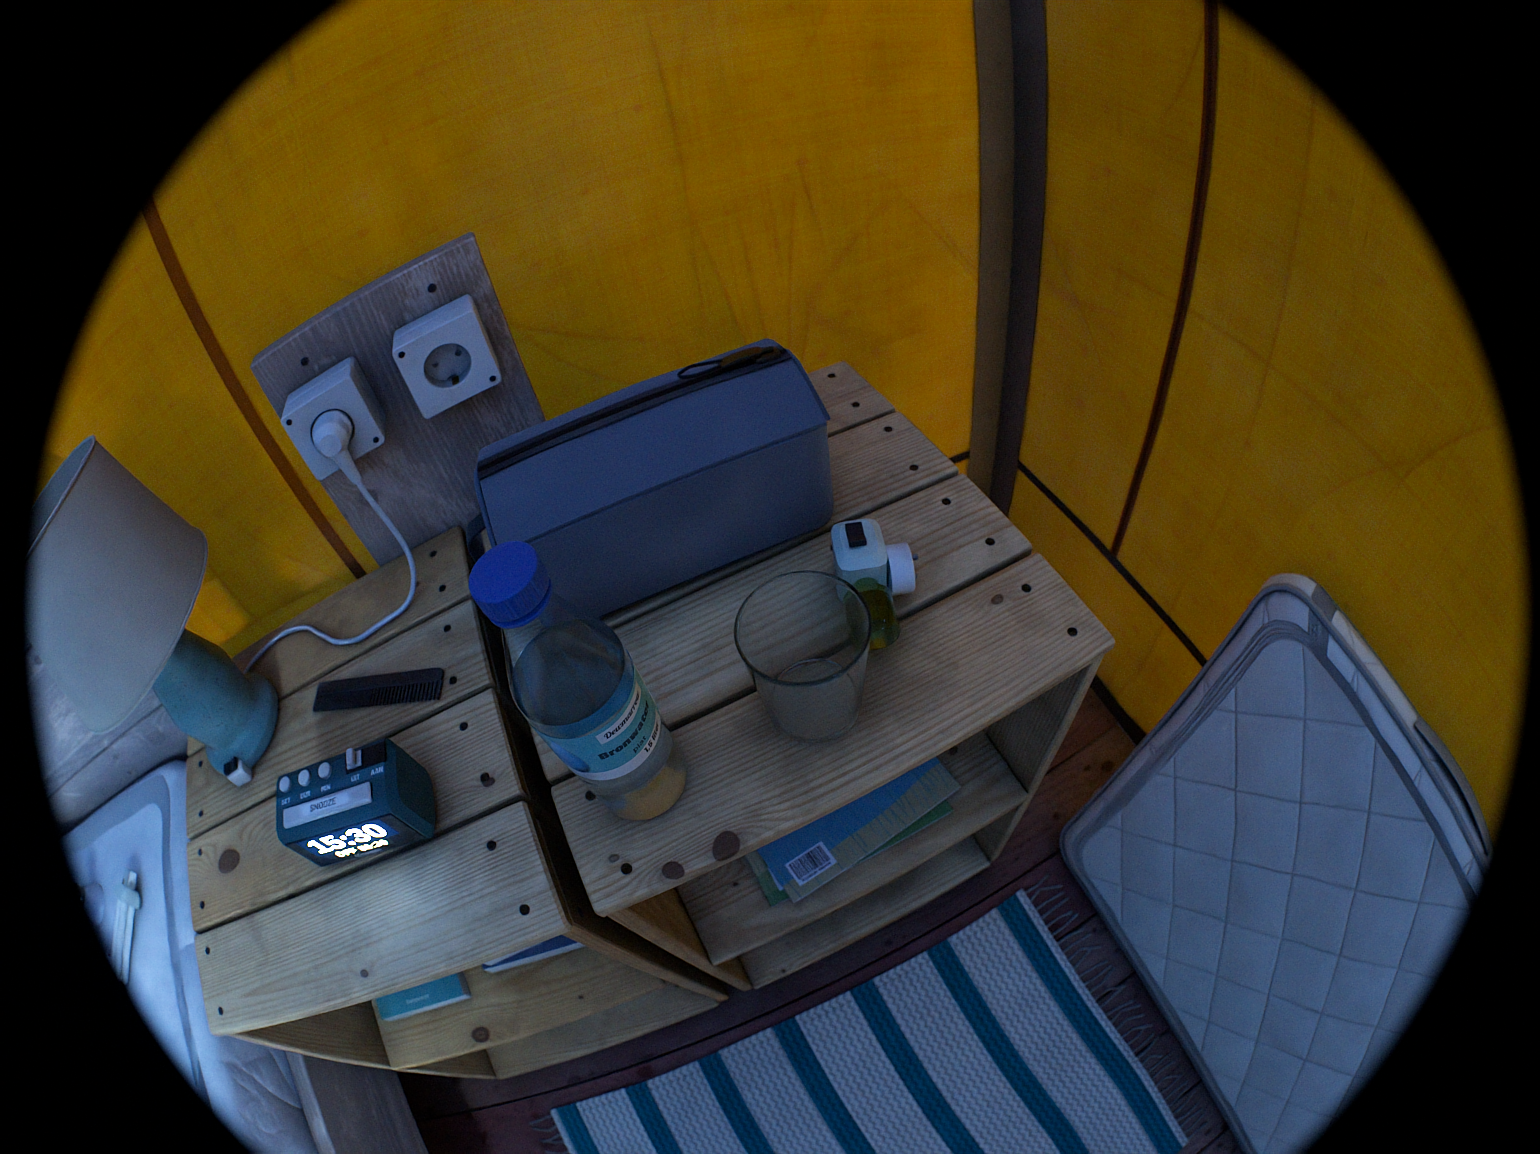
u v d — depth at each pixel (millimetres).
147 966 398
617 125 491
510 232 525
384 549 605
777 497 506
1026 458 1002
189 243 344
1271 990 560
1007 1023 797
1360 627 501
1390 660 467
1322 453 481
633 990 617
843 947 875
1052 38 486
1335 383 429
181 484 498
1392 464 398
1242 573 660
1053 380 850
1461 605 357
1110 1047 741
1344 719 482
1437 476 349
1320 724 510
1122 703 1015
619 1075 814
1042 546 1072
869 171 629
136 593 314
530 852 427
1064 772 1017
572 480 449
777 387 476
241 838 443
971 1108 728
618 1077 812
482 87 403
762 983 849
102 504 282
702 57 467
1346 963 459
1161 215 528
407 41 331
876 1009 840
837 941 874
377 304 439
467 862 425
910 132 607
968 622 493
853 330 788
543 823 499
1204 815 669
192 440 477
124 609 303
